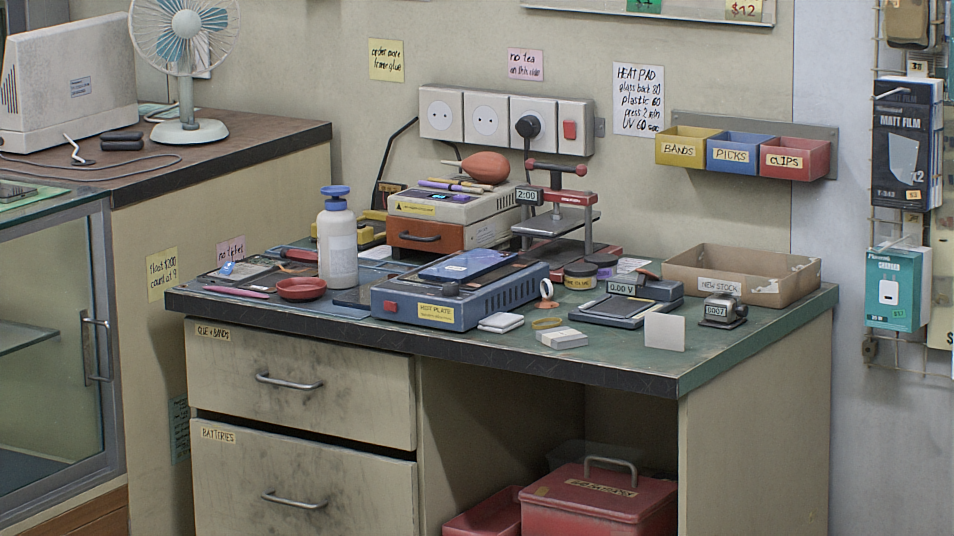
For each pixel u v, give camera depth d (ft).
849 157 11.307
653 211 11.981
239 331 11.446
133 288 11.665
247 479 11.648
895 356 11.368
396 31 12.595
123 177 11.652
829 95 11.288
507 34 12.213
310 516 11.477
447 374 11.157
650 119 11.859
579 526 10.949
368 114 12.828
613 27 11.855
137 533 11.934
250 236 12.427
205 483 11.812
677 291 11.032
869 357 11.446
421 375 10.967
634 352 10.403
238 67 13.251
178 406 12.086
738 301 10.758
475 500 11.526
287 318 11.160
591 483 11.177
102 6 13.704
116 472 11.731
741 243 11.744
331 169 13.058
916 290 10.940
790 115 11.427
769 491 11.071
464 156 12.544
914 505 11.557
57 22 13.767
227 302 11.344
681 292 11.069
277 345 11.334
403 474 11.093
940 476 11.441
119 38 12.667
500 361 10.533
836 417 11.681
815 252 11.528
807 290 11.225
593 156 12.100
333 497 11.366
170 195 11.819
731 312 10.711
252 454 11.590
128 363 11.705
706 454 10.431
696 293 11.229
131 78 12.793
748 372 10.700
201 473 11.810
